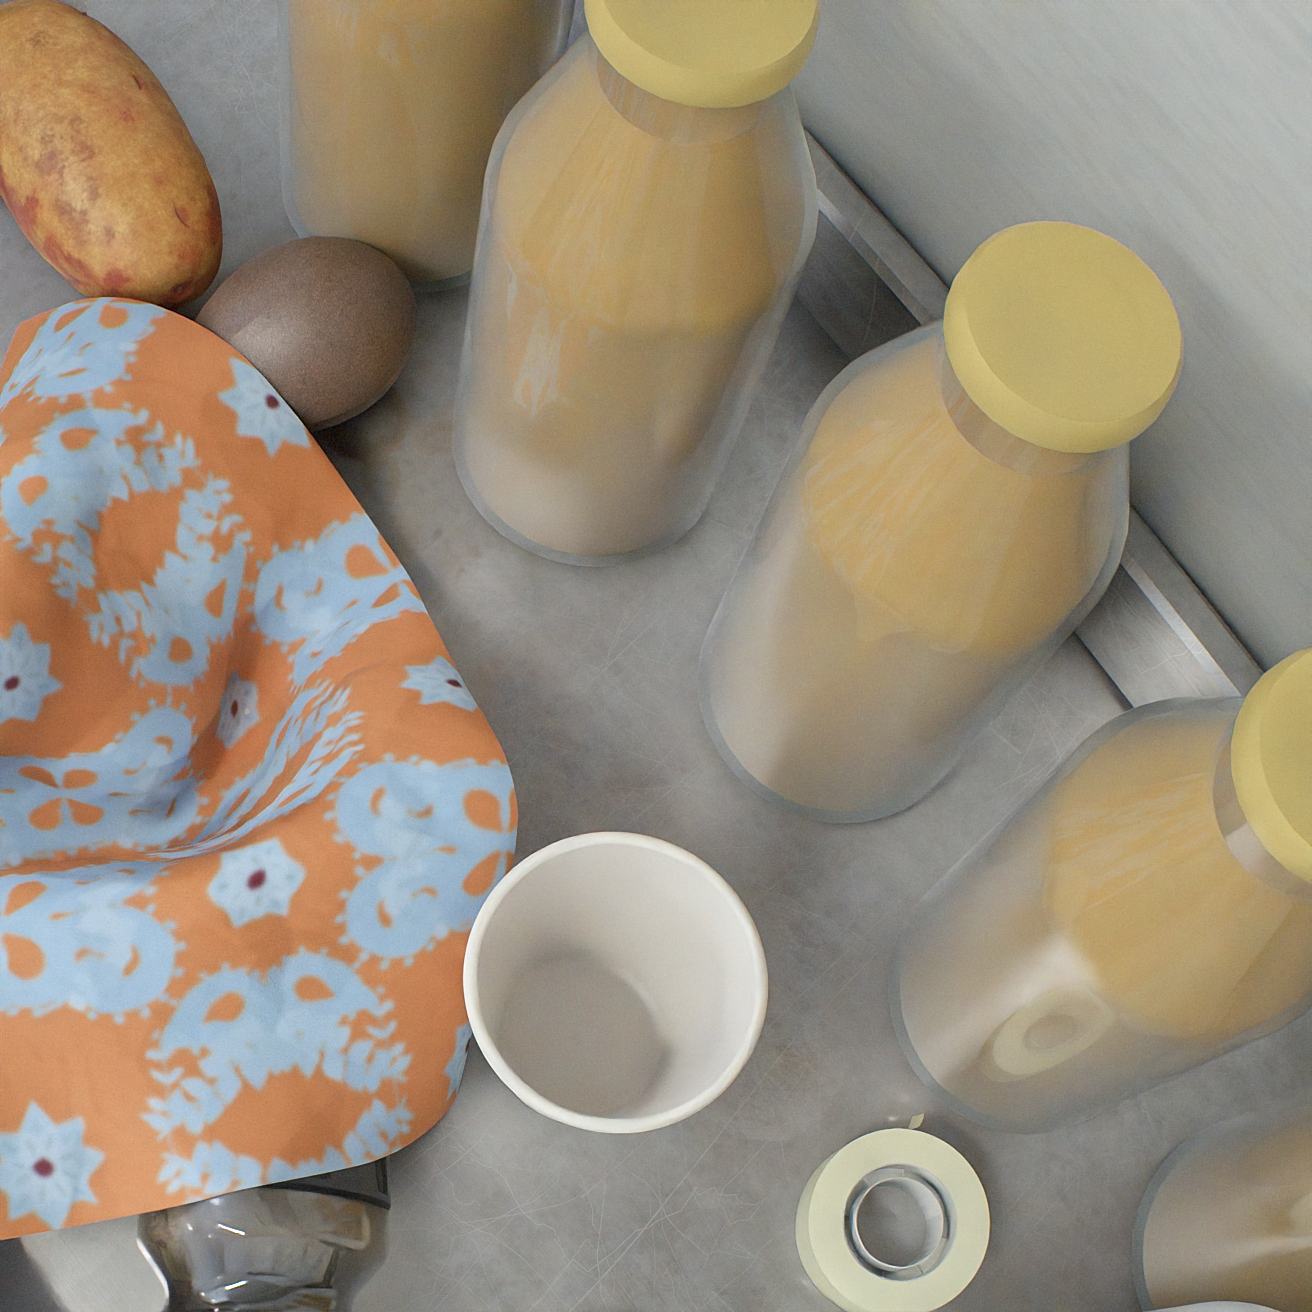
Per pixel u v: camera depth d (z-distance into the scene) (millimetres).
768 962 707
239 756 712
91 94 696
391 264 700
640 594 730
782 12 486
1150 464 663
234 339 688
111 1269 683
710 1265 688
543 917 660
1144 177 574
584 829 714
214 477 684
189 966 615
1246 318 575
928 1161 676
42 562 640
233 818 690
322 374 690
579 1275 686
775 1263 688
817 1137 696
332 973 629
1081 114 580
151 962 613
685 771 718
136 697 661
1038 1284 689
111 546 662
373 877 620
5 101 703
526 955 682
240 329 687
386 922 629
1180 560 682
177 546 678
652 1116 605
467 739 635
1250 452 613
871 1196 693
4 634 623
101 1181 624
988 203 649
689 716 722
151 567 673
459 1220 688
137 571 668
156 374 680
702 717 722
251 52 768
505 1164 692
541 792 716
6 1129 621
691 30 484
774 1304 686
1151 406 469
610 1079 695
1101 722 726
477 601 728
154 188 694
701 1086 618
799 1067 700
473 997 610
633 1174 692
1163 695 702
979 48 600
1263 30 492
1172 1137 699
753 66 482
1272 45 493
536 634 726
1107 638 712
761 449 741
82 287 712
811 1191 676
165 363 682
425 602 727
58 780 681
